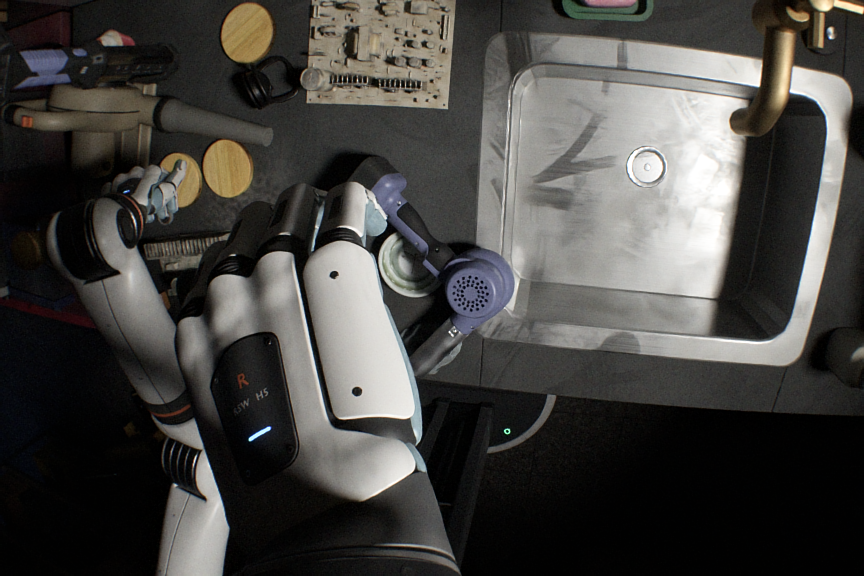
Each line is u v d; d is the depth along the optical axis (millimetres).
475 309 595
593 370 695
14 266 830
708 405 677
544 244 820
